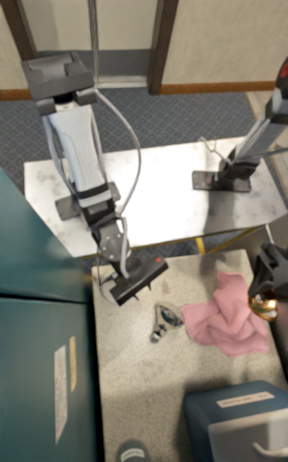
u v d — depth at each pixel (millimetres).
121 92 2118
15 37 1547
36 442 187
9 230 180
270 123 491
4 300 158
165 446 531
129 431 537
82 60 1926
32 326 204
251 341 620
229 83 2129
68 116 348
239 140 839
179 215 714
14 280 181
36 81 335
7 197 183
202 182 751
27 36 1569
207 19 1615
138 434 536
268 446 393
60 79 316
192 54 1835
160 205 722
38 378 206
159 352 599
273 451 366
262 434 398
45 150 1834
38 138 1871
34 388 195
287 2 1581
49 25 1664
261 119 522
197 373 588
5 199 179
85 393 459
